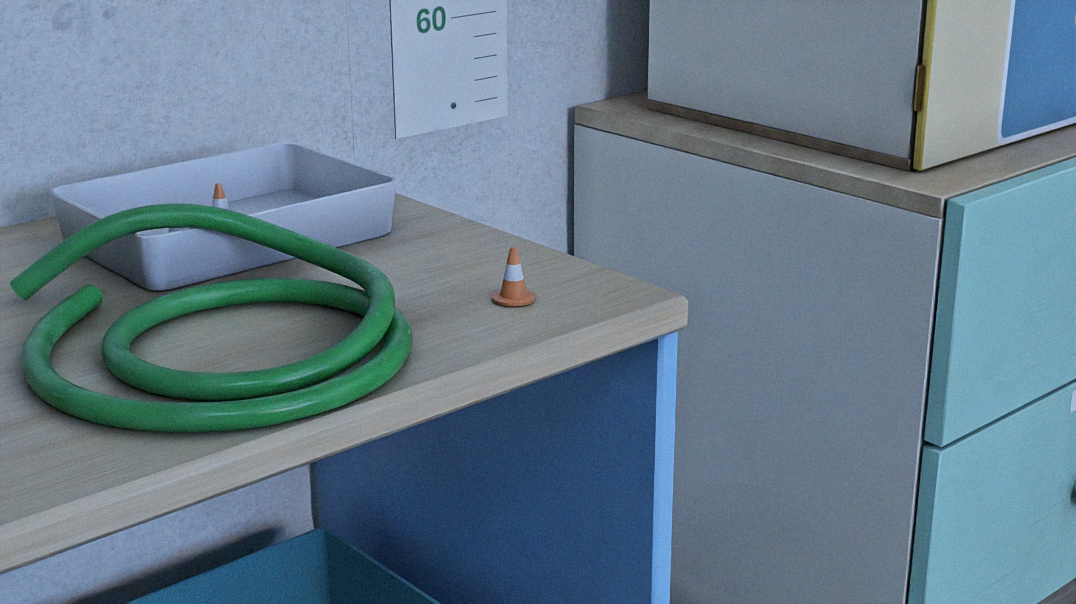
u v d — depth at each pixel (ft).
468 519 3.780
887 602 4.150
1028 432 4.188
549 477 3.468
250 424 2.425
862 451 4.085
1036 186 3.845
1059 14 4.124
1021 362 4.049
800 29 4.060
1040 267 3.976
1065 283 4.095
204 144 3.861
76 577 3.956
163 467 2.318
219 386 2.520
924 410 3.901
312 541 4.102
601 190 4.651
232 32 3.828
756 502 4.457
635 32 4.805
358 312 2.904
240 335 2.840
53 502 2.213
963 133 3.961
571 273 3.163
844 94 3.999
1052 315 4.095
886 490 4.053
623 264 4.656
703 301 4.422
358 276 2.901
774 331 4.229
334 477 4.270
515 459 3.556
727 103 4.332
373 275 2.858
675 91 4.482
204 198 3.592
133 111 3.703
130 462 2.336
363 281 2.875
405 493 3.987
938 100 3.839
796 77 4.111
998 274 3.837
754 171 4.141
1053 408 4.252
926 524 3.983
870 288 3.926
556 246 4.828
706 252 4.362
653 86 4.548
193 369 2.685
